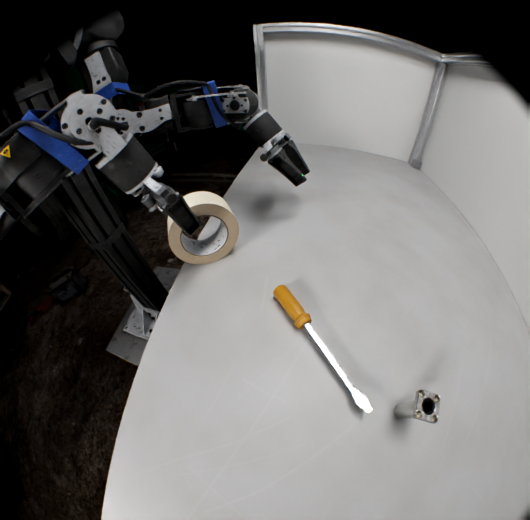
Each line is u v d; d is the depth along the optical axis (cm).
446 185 50.5
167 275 66.6
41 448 66.5
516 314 25.1
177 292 31.9
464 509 11.2
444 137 43.8
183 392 23.4
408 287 30.1
